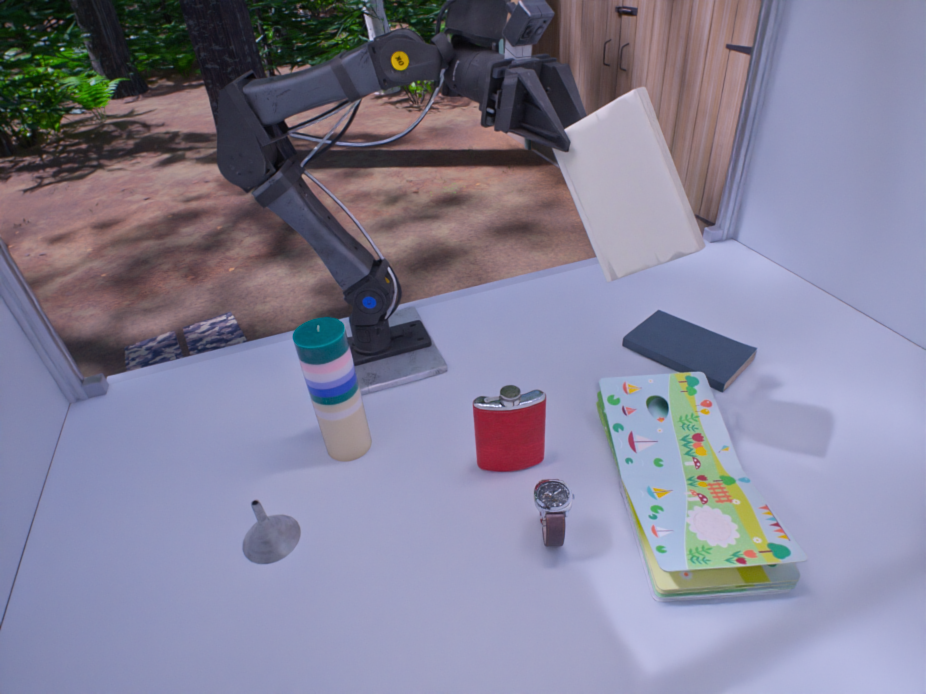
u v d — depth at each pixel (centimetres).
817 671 51.1
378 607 59.6
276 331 264.0
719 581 56.2
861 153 89.3
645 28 284.9
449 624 57.6
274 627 58.4
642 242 60.7
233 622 59.1
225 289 300.7
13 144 580.6
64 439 84.1
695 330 92.2
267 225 367.2
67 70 799.8
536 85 59.8
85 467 79.1
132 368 246.7
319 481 74.4
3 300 78.7
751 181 112.9
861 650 52.2
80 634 58.8
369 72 66.7
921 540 60.9
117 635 58.6
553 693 51.5
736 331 94.7
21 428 75.0
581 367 89.8
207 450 80.4
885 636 53.0
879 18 80.7
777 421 77.3
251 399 88.9
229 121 69.5
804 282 105.8
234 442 81.3
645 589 59.1
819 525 63.6
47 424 82.2
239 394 90.1
